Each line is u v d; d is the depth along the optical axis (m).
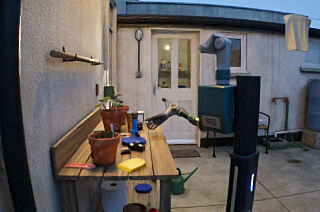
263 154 3.779
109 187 1.722
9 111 0.555
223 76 1.147
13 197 0.586
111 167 1.121
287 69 4.220
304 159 3.442
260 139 4.352
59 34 1.114
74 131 1.312
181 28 3.951
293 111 4.348
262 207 2.202
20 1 0.545
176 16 3.829
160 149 1.407
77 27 1.443
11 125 0.561
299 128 4.413
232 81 4.152
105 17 2.494
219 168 3.266
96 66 2.136
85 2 1.611
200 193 2.565
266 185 2.677
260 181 2.796
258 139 4.348
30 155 0.798
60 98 1.160
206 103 1.123
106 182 1.803
